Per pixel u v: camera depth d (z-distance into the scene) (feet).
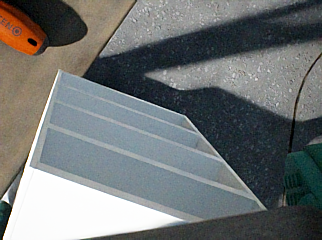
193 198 0.491
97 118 0.595
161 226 0.367
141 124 0.721
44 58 1.751
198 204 0.492
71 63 1.777
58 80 0.734
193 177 0.493
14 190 2.867
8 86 1.743
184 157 0.608
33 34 1.644
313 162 0.403
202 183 0.490
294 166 0.412
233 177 0.566
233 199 0.494
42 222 0.360
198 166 0.611
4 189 1.821
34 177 0.356
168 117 0.844
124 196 0.370
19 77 1.745
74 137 0.475
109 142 0.599
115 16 1.777
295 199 0.417
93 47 1.783
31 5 1.701
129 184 0.485
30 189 0.357
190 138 0.729
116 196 0.363
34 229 0.361
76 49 1.770
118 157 0.480
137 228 0.366
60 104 0.590
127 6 1.779
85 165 0.479
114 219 0.364
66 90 0.707
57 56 1.760
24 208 0.358
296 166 0.406
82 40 1.768
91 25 1.764
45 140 0.473
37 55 1.686
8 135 1.781
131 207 0.364
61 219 0.361
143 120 0.720
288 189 0.450
